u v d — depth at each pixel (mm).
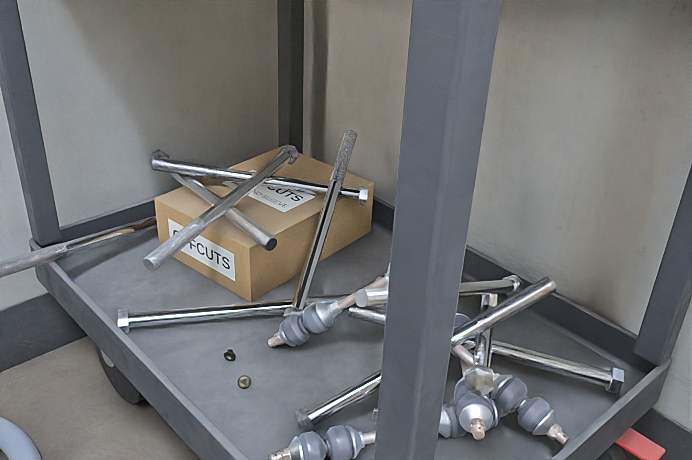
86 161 982
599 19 764
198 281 918
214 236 880
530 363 748
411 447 432
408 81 336
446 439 703
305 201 947
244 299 889
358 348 816
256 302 852
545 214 898
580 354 823
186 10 992
